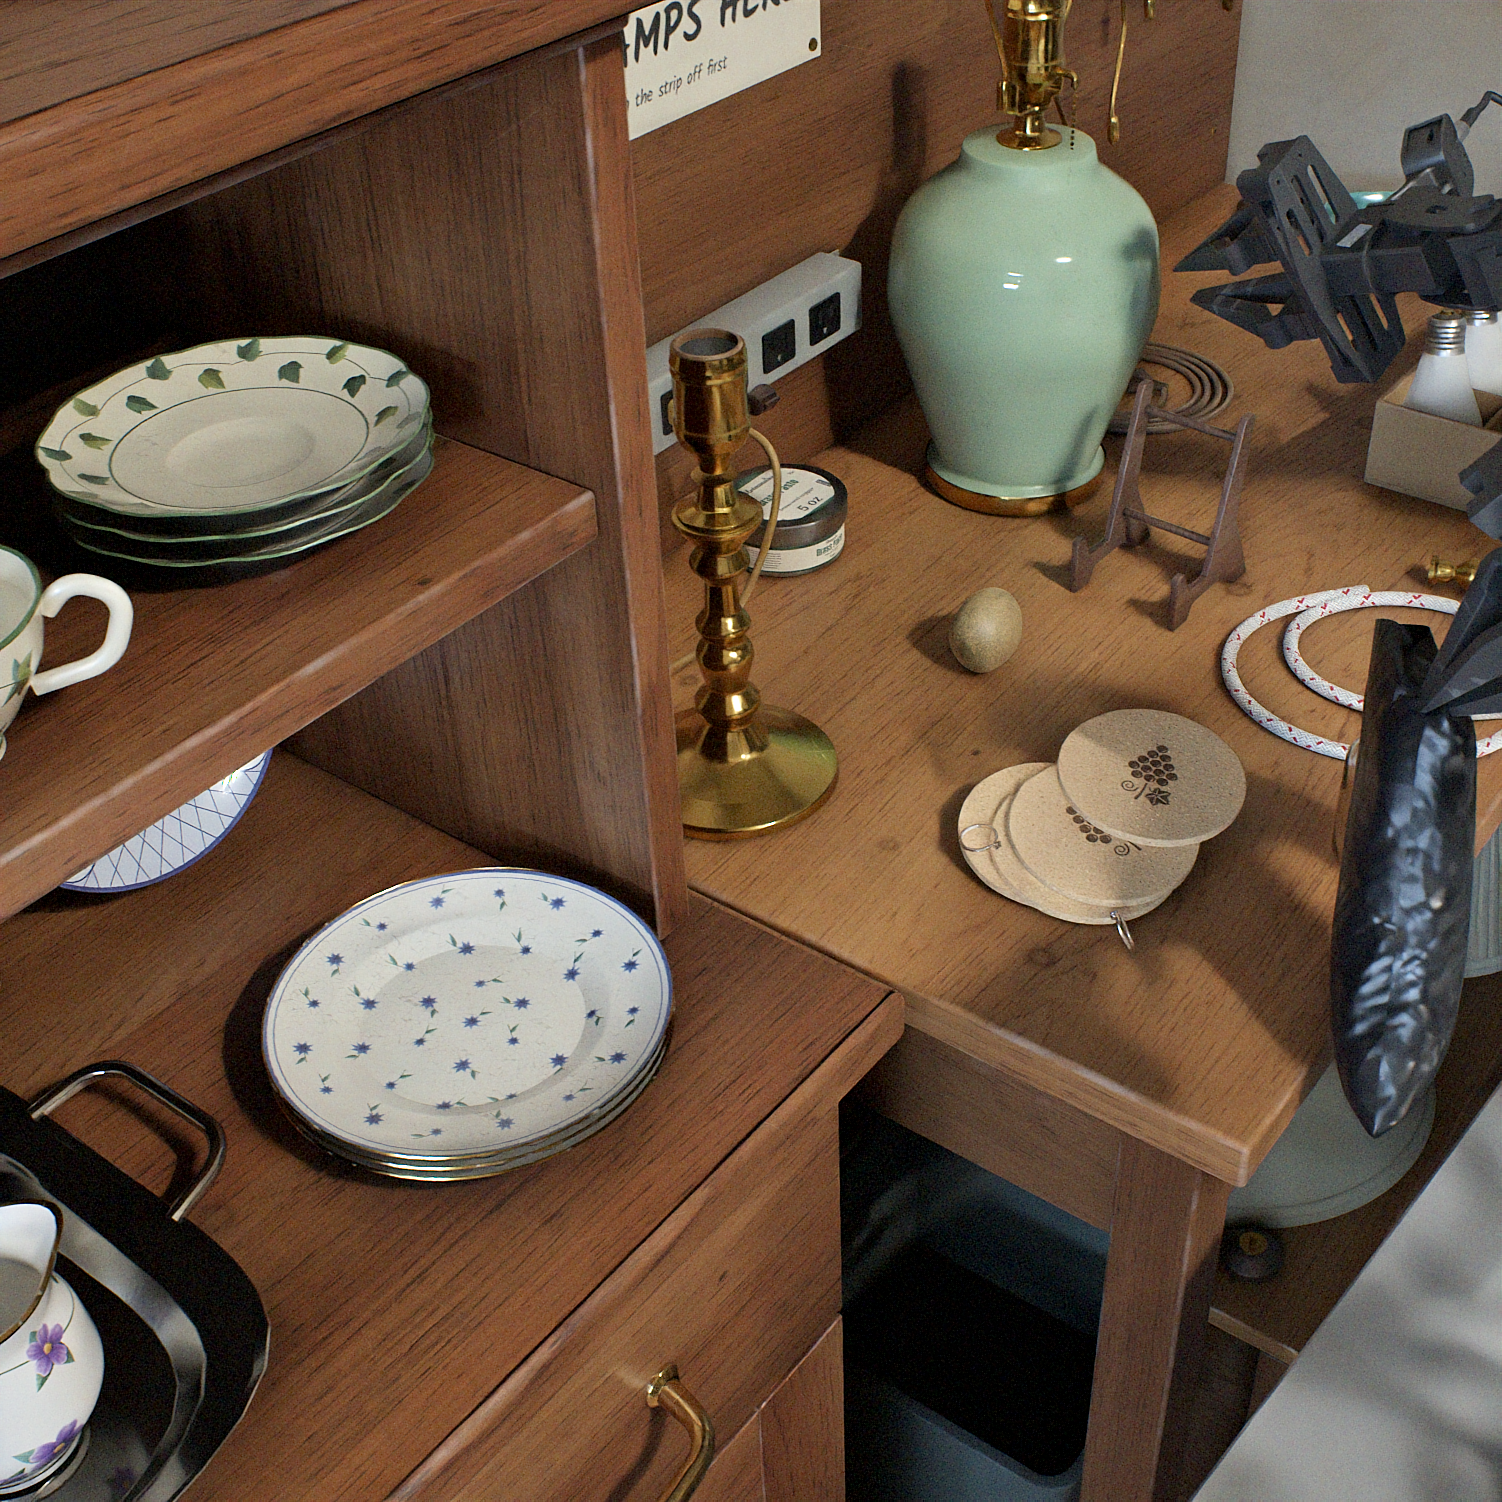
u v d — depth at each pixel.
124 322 0.896
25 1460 0.636
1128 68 1.575
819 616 1.225
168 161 0.475
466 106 0.692
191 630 0.681
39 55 0.482
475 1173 0.753
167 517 0.669
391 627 0.685
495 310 0.737
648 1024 0.801
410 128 0.716
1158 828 1.011
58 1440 0.643
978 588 1.246
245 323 0.843
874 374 1.419
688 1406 0.823
